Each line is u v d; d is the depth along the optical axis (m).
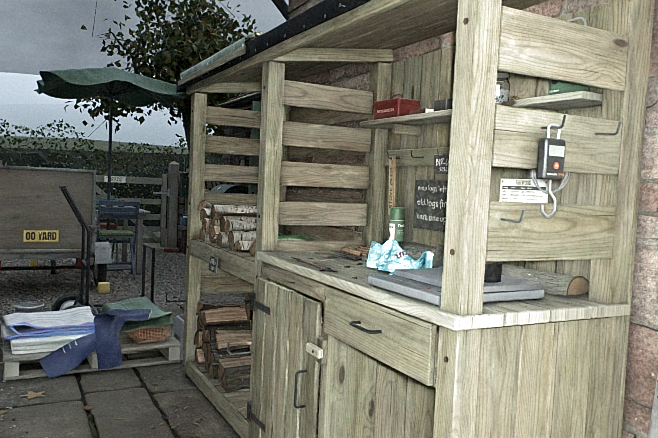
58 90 7.552
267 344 2.313
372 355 1.644
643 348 1.630
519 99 1.791
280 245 2.504
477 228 1.366
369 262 2.074
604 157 1.550
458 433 1.384
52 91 7.562
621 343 1.635
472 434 1.404
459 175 1.365
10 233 5.268
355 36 2.298
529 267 1.942
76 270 7.157
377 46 2.564
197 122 3.382
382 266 1.980
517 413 1.470
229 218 3.101
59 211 5.434
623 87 1.565
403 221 2.505
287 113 3.634
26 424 2.727
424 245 2.298
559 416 1.541
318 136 2.550
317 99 2.535
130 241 6.938
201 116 3.390
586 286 1.688
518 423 1.474
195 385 3.346
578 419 1.576
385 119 2.429
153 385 3.313
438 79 2.371
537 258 1.464
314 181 2.556
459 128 1.367
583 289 1.683
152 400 3.121
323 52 2.512
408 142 2.544
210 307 3.427
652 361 1.607
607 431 1.634
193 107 3.381
